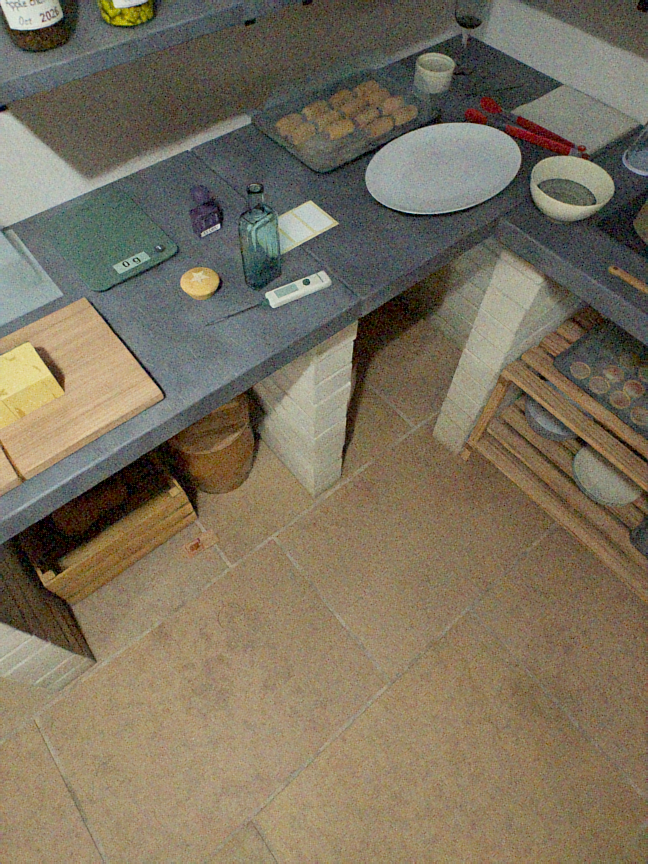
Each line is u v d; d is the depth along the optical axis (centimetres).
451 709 138.7
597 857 123.8
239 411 146.4
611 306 95.1
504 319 124.2
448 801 128.6
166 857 122.3
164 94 102.2
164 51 96.9
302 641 146.5
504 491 170.5
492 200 105.9
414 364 195.7
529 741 135.4
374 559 158.5
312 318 89.2
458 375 150.2
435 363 196.2
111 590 152.5
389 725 136.6
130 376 79.6
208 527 162.6
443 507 167.4
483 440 165.9
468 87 127.2
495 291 121.8
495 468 174.7
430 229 101.1
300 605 151.4
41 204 101.2
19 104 88.0
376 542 161.2
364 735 135.3
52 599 142.2
